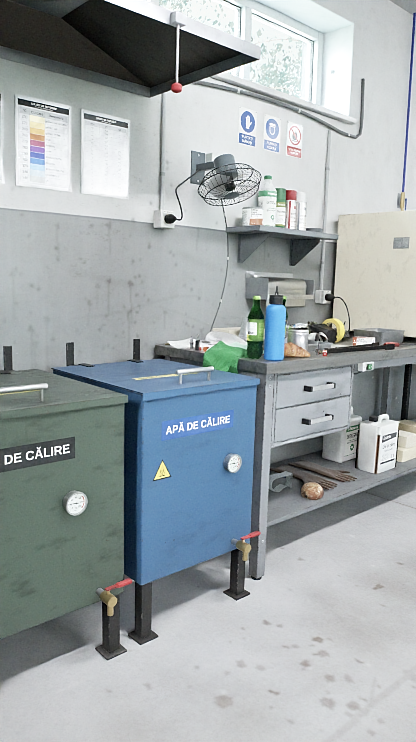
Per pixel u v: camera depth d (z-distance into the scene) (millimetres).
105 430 1637
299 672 1720
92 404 1588
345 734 1479
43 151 2106
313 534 2687
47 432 1518
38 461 1512
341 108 3269
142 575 1800
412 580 2283
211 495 1952
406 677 1706
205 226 2665
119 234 2371
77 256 2261
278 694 1624
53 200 2163
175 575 2276
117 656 1770
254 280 2838
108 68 2211
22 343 2162
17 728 1464
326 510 2977
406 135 3599
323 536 2668
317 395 2335
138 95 2337
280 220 2829
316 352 2343
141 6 1600
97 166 2259
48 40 2023
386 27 3360
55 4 1897
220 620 1980
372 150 3428
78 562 1637
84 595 1666
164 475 1803
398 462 3146
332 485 2734
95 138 2236
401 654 1815
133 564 1824
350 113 3245
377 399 3835
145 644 1835
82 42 2093
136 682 1656
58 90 2113
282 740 1455
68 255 2235
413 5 3392
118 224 2362
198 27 1737
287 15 3095
